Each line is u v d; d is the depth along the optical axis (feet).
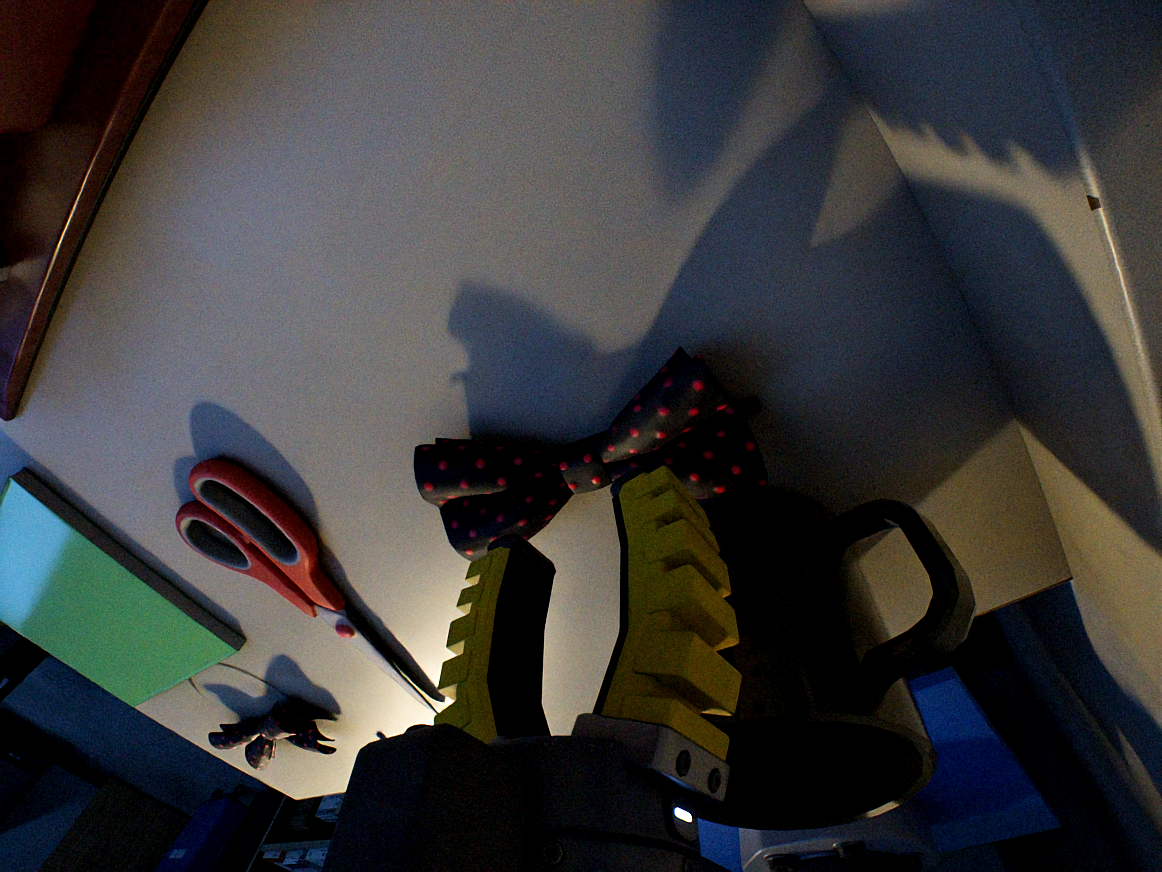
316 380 0.656
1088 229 0.238
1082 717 1.799
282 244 0.560
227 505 0.779
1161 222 0.218
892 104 0.363
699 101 0.437
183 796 12.277
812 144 0.442
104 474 0.826
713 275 0.523
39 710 10.624
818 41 0.396
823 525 0.592
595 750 0.289
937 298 0.498
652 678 0.329
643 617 0.367
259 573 0.847
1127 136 0.202
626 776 0.281
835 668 0.423
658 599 0.367
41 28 0.366
